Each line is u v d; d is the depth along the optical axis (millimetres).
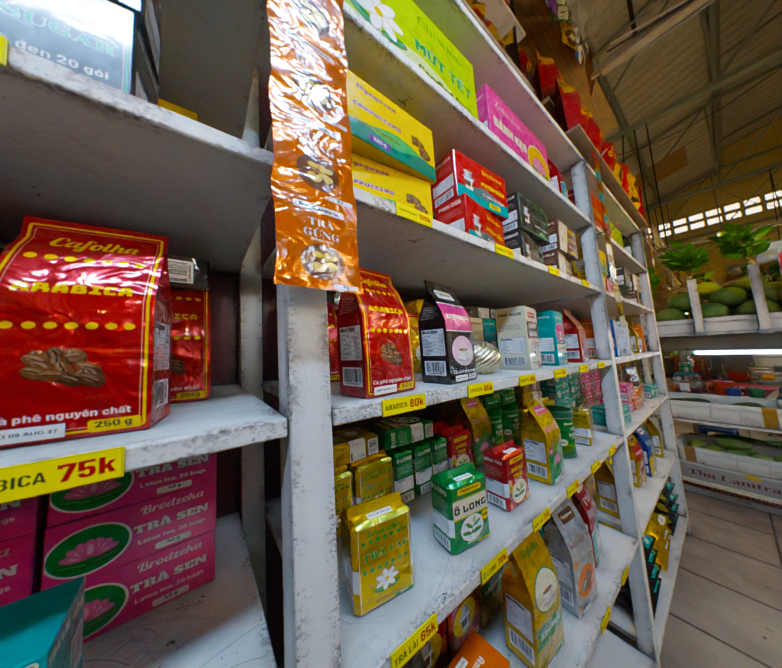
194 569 303
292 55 204
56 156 196
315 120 212
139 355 181
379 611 268
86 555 253
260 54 512
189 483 308
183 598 291
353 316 287
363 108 318
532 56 1123
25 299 159
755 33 3912
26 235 181
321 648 196
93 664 230
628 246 1318
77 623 175
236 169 217
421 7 451
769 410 1358
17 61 139
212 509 320
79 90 152
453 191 437
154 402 190
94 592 254
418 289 664
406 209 306
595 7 2911
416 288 652
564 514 576
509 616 468
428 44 421
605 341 785
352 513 288
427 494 483
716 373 6189
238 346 504
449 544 340
